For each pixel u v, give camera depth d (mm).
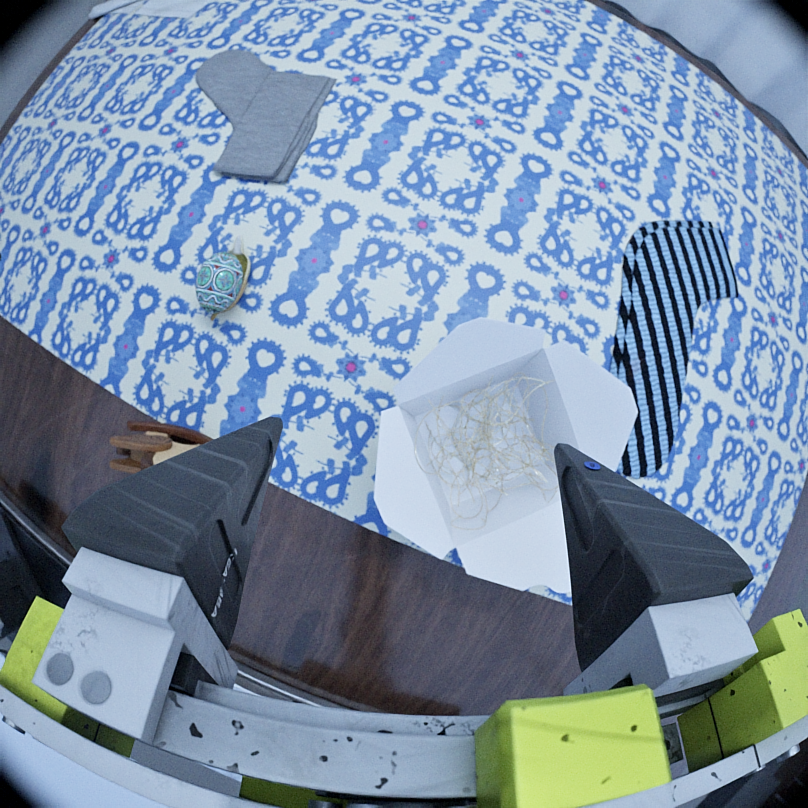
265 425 104
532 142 386
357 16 374
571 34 391
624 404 283
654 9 362
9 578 286
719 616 54
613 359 387
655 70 399
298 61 371
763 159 411
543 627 389
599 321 389
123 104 356
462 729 55
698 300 389
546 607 390
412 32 378
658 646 51
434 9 380
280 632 374
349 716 56
